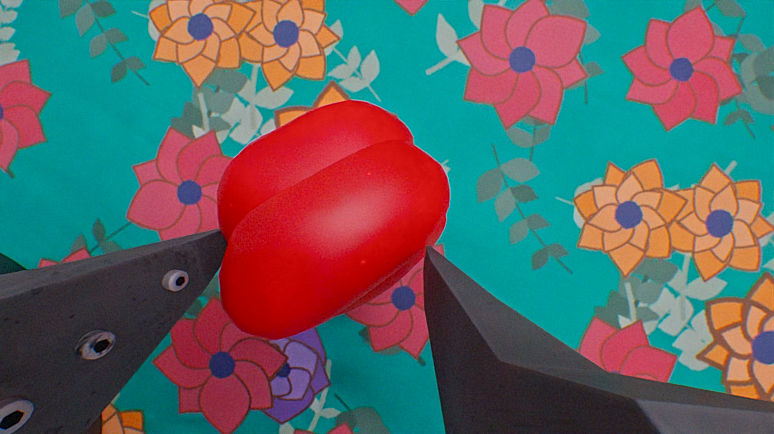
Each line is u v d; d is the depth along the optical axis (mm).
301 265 69
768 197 138
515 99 141
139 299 70
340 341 144
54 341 54
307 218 71
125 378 69
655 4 138
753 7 137
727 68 138
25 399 51
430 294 80
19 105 147
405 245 81
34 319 51
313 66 143
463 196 142
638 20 139
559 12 139
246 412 146
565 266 141
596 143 140
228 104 144
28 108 147
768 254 138
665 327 140
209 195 145
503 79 141
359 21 142
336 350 144
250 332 77
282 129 83
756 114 138
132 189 146
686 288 140
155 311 74
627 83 139
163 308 77
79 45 146
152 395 147
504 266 142
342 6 142
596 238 140
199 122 145
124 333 67
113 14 145
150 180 146
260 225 74
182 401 147
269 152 79
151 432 147
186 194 145
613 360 141
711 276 139
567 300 141
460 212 142
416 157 83
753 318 139
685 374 140
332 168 78
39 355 52
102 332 60
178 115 145
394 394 144
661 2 138
